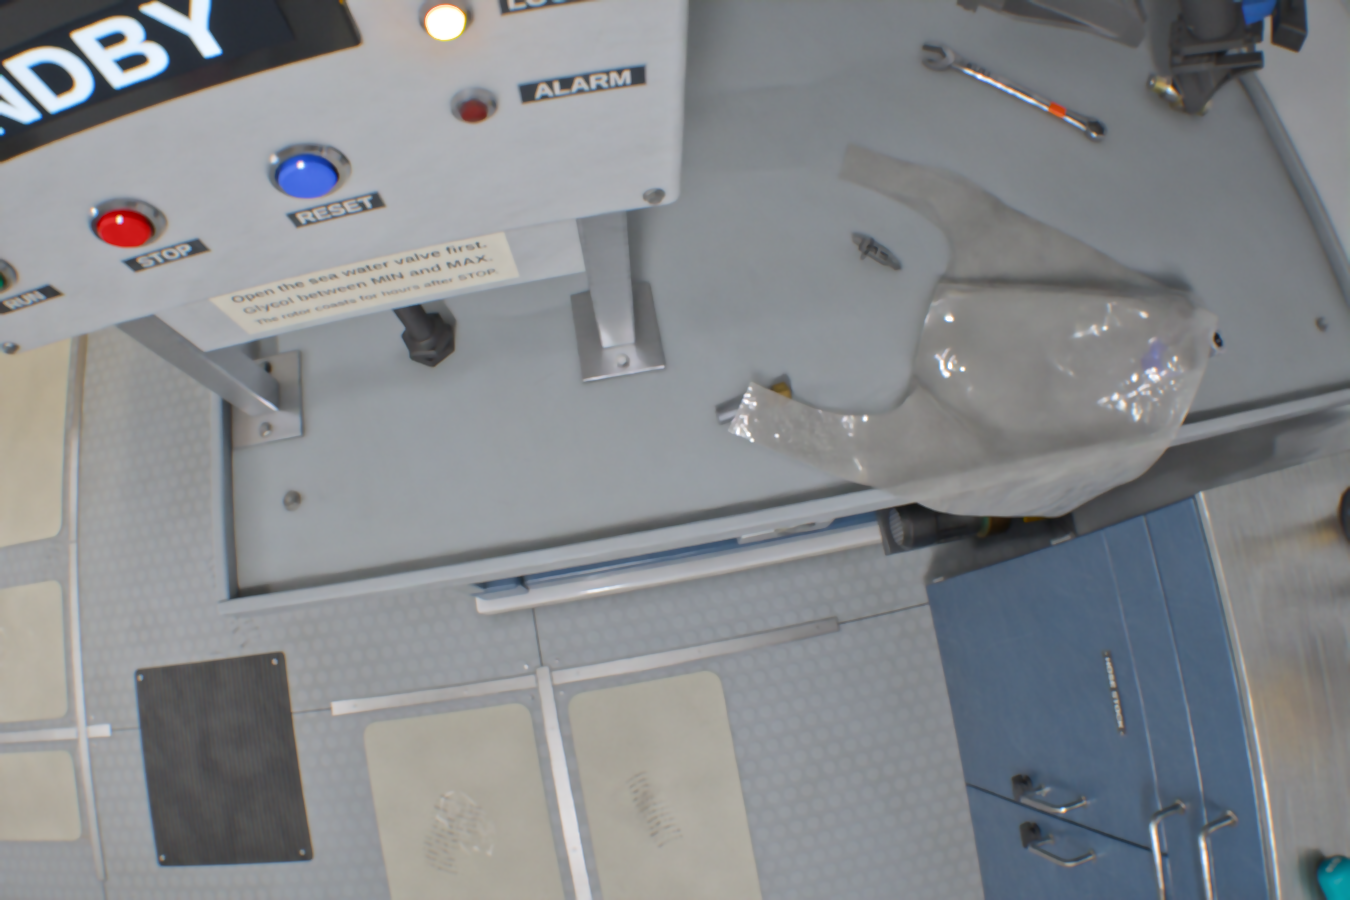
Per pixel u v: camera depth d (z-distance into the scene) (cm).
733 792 136.3
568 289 66.7
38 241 27.4
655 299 66.6
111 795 132.3
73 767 133.1
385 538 61.0
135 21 18.9
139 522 147.4
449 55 24.9
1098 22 31.7
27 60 18.5
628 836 134.0
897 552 129.4
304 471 62.4
